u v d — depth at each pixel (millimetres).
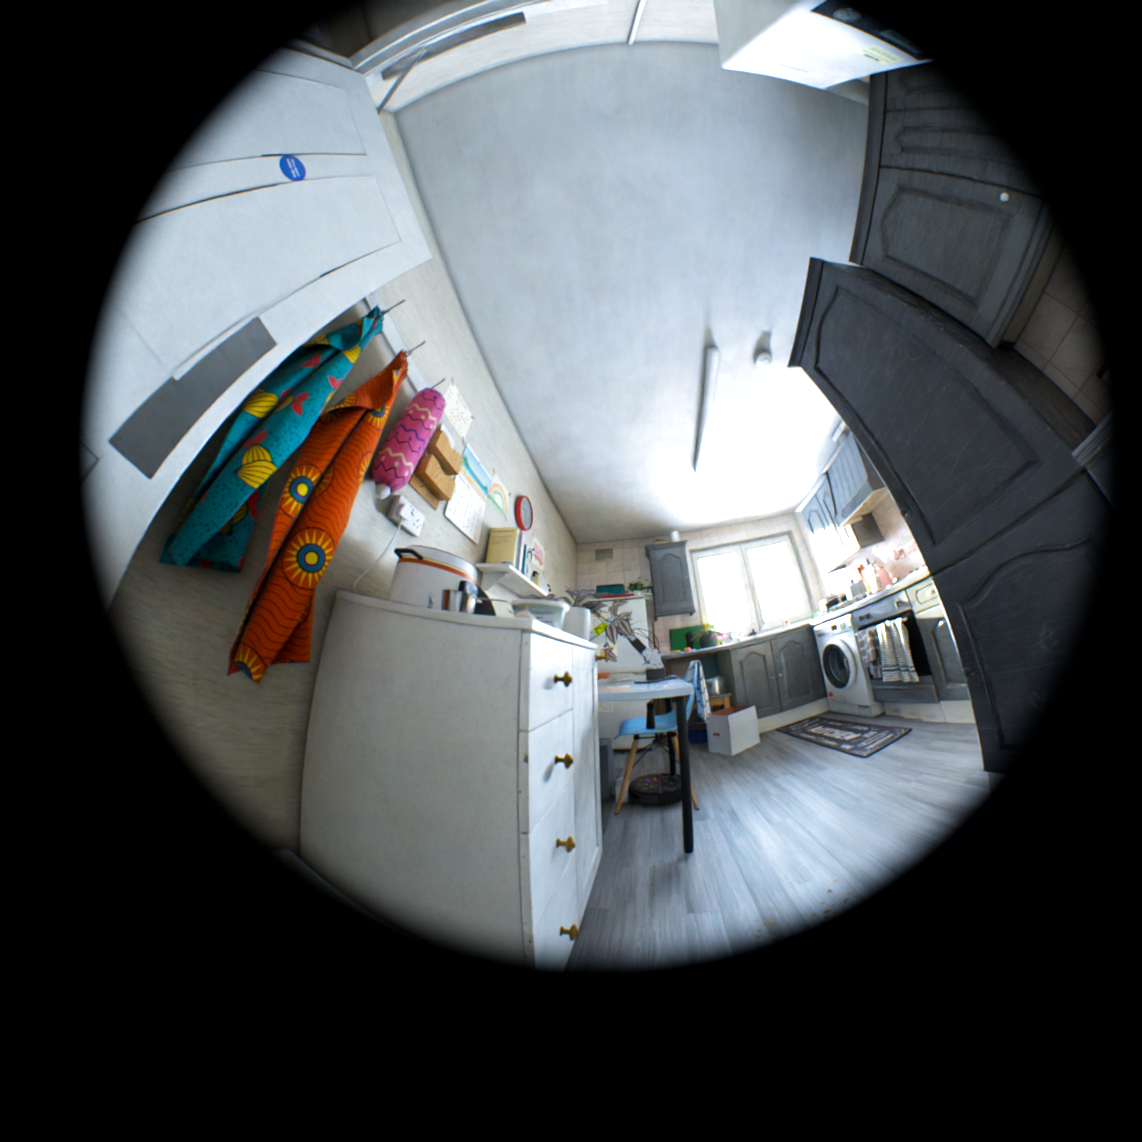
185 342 132
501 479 1734
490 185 884
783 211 931
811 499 2488
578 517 3102
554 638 548
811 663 1729
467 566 707
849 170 663
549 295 1357
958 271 379
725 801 673
